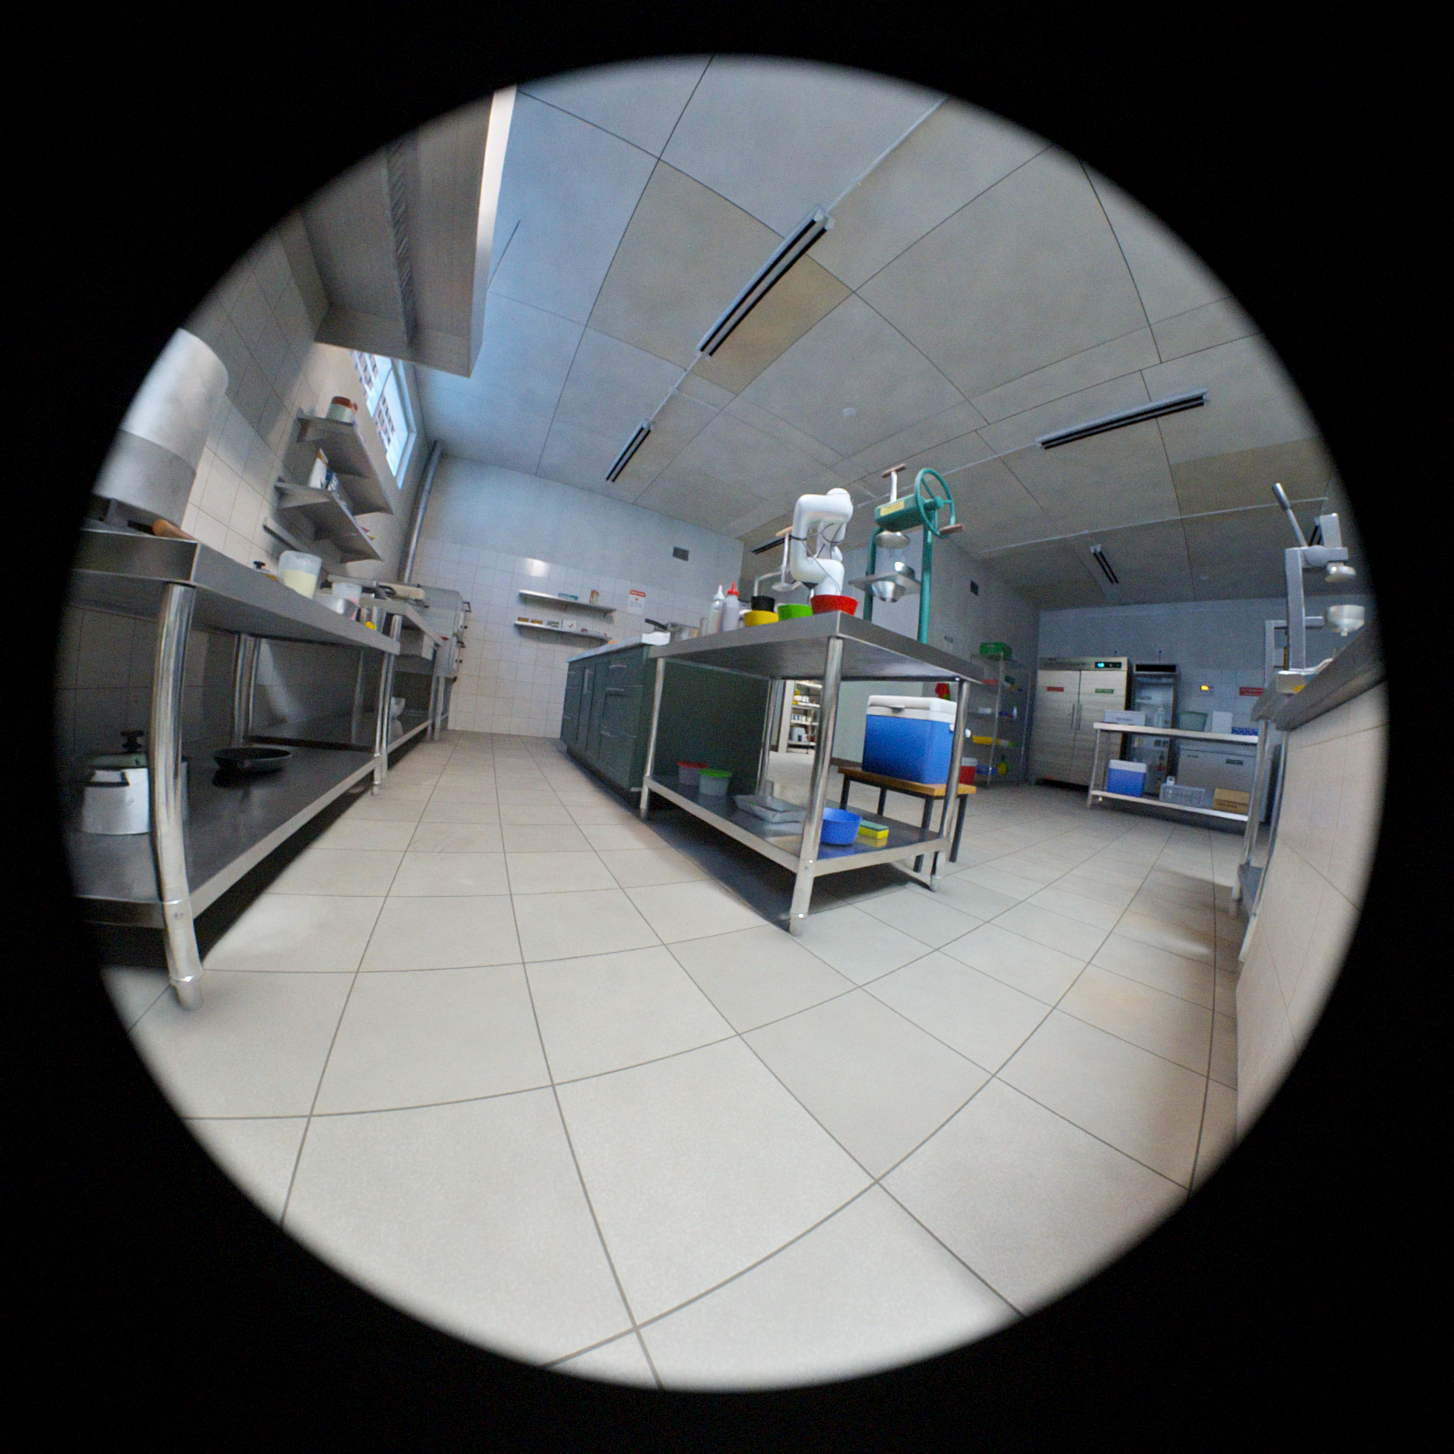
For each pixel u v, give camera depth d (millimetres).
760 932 961
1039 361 1871
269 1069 321
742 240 1538
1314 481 1658
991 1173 336
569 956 756
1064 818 2898
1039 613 6333
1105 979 730
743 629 1223
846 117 888
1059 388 2016
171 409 403
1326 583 2613
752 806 1319
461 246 989
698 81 807
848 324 1996
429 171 696
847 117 887
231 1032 341
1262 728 982
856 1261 254
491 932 779
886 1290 223
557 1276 221
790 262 1591
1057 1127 384
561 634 4608
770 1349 179
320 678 2133
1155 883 1369
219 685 1122
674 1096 462
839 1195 329
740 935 938
